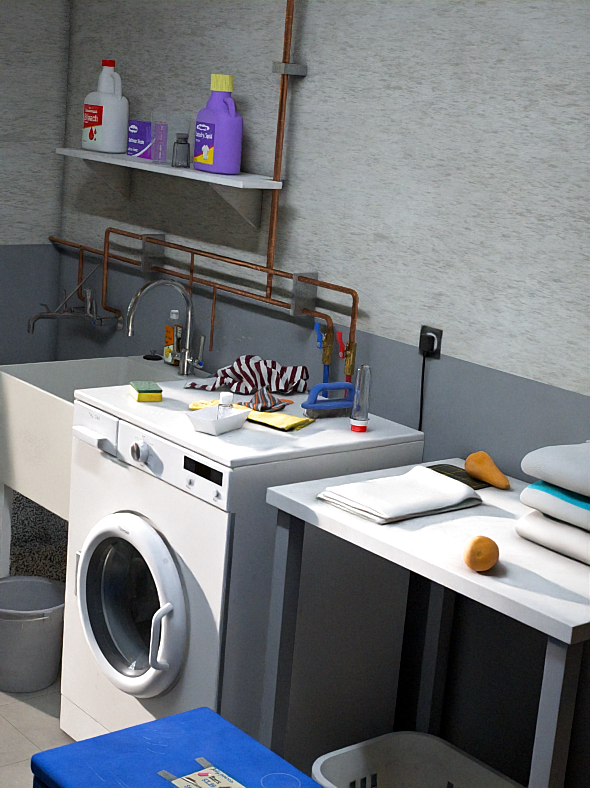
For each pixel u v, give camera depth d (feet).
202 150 12.426
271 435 10.351
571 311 9.951
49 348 15.903
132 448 10.495
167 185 13.879
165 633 10.208
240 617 10.021
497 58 10.305
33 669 12.644
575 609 7.856
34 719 12.205
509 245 10.364
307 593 10.409
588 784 10.191
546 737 7.903
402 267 11.296
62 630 12.800
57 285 15.778
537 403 10.275
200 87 13.298
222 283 13.279
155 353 14.307
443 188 10.856
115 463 10.866
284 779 8.218
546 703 7.881
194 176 12.261
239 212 12.577
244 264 12.586
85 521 11.315
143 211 14.264
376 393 11.672
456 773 10.390
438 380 11.076
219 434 10.242
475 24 10.450
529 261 10.223
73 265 15.480
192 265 13.271
